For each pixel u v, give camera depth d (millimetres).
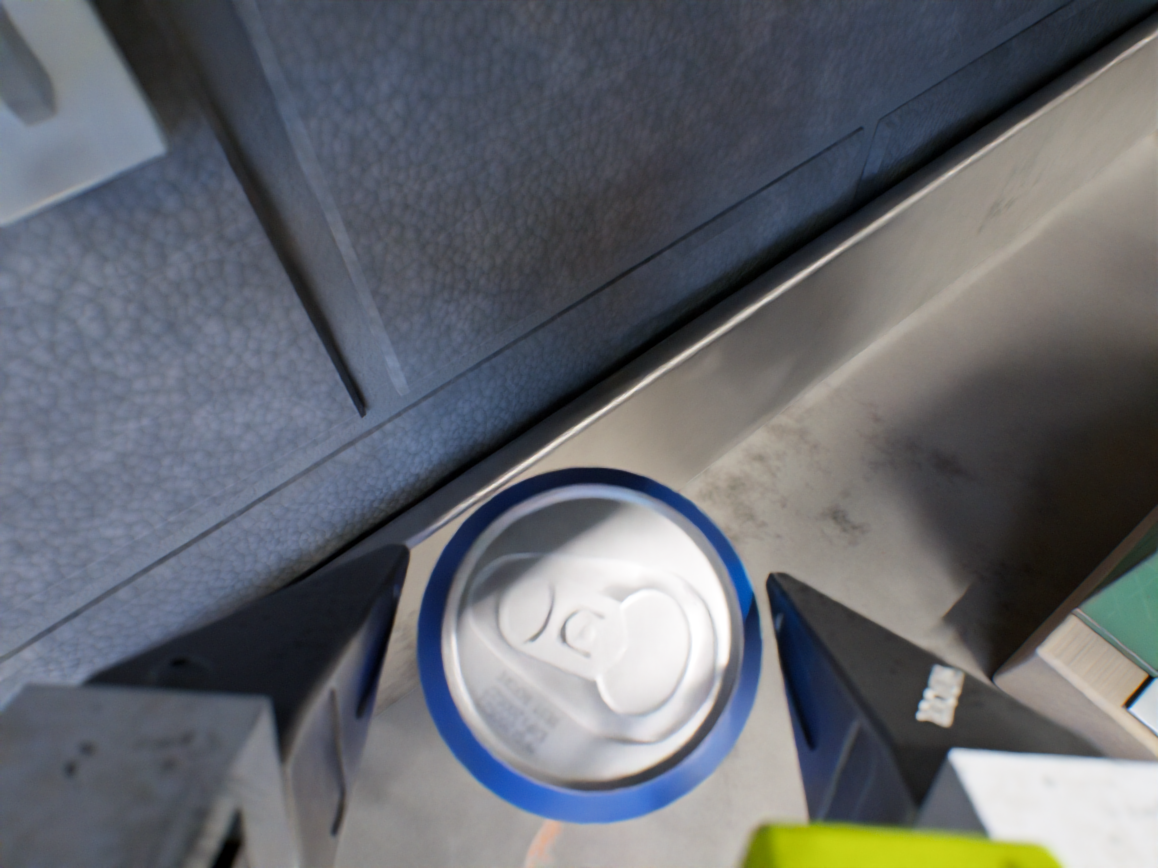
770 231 280
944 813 72
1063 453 338
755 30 201
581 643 118
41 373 139
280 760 76
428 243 177
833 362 356
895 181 321
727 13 190
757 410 333
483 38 151
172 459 171
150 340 148
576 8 160
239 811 65
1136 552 247
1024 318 382
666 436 287
